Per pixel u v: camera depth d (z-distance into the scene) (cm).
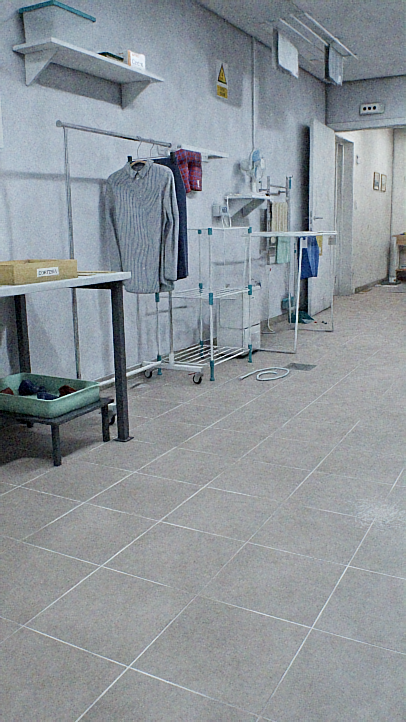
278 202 582.2
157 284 356.6
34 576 176.4
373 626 151.1
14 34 294.7
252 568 179.0
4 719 123.3
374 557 183.2
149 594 166.9
